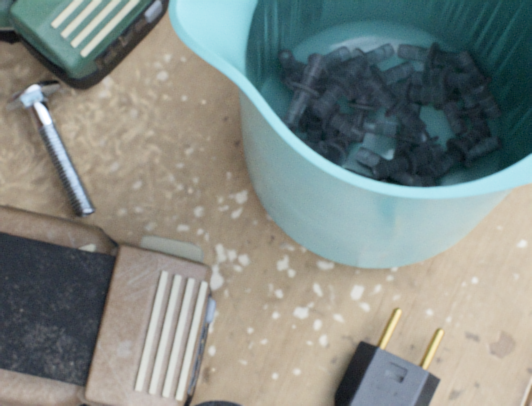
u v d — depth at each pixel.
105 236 0.499
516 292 0.547
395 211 0.403
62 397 0.482
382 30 0.556
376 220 0.423
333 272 0.549
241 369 0.541
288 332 0.544
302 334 0.544
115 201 0.555
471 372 0.541
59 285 0.480
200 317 0.486
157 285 0.477
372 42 0.557
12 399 0.482
